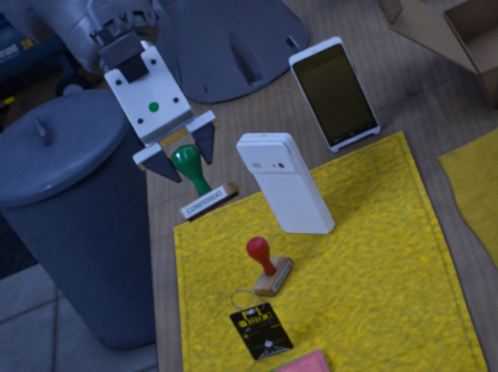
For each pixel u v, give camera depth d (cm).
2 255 395.4
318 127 202.3
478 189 173.5
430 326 156.4
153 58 139.7
